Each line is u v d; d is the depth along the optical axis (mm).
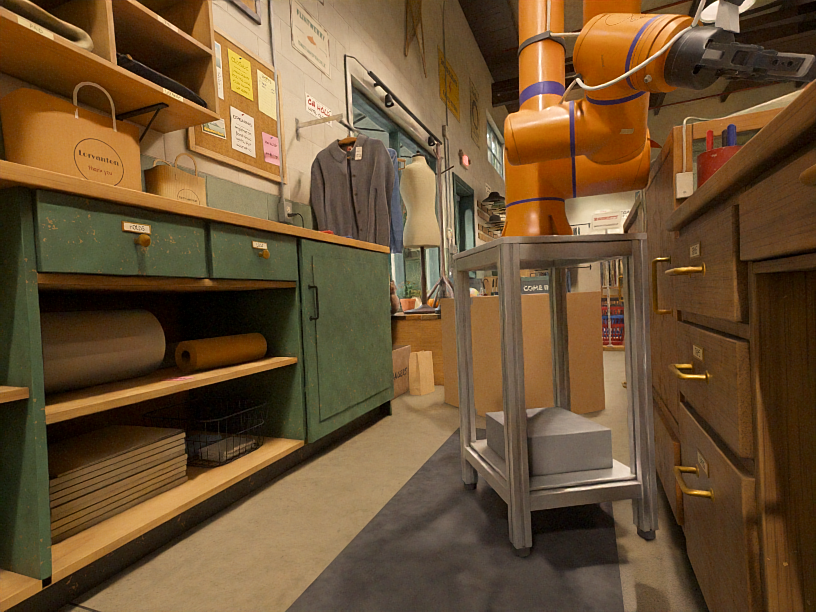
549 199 1174
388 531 1180
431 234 3364
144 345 1274
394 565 1031
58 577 905
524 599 902
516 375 1040
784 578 504
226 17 2168
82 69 1329
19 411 888
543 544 1091
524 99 870
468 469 1402
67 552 971
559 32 867
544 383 2135
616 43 700
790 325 492
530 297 2099
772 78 594
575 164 1136
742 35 6850
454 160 5822
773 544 506
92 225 968
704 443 700
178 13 1736
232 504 1397
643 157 1081
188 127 1763
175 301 1823
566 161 1144
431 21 5099
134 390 1118
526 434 1039
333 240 1841
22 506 894
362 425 2197
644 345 1090
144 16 1456
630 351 1109
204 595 970
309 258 1687
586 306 2253
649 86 691
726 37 617
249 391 1742
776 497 503
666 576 967
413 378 2849
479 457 1303
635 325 1084
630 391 1112
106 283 1003
